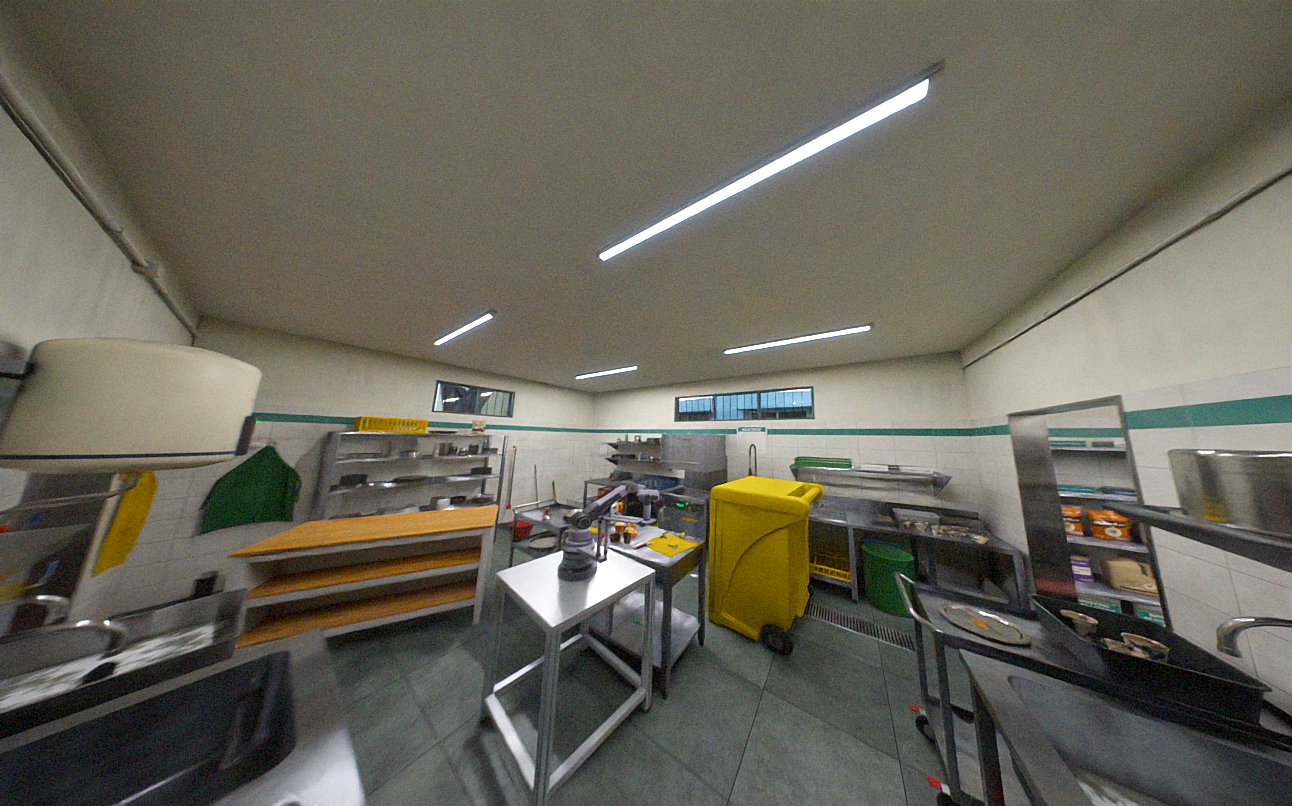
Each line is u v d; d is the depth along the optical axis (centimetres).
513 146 84.3
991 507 221.8
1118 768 71.4
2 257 68.1
